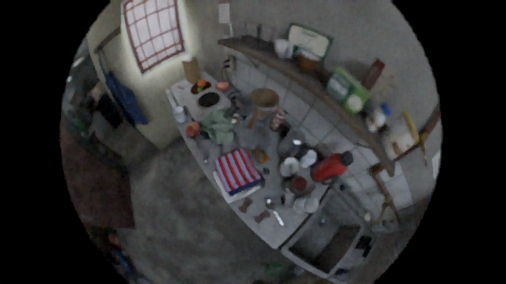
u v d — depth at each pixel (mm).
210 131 676
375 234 304
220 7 477
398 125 134
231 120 716
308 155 578
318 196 546
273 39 447
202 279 596
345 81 204
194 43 922
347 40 221
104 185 550
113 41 245
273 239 428
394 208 199
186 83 1068
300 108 588
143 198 1089
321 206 539
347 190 552
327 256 426
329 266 312
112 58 345
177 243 868
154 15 1673
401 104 152
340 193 554
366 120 218
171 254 740
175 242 869
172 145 1588
